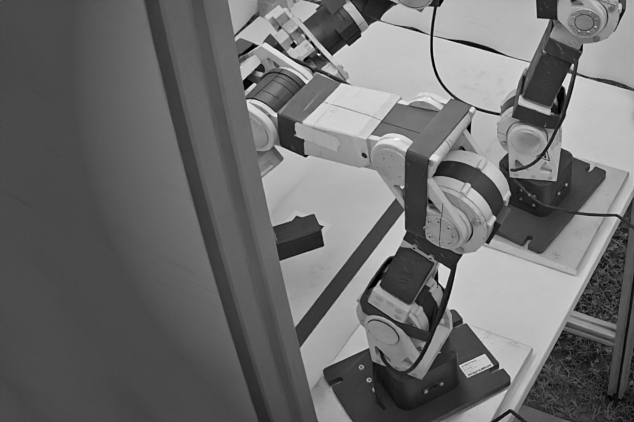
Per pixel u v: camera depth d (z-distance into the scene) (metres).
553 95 1.202
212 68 0.422
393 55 1.631
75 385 0.653
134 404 0.617
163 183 0.426
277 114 0.871
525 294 1.222
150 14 0.380
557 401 1.980
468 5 1.626
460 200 0.846
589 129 1.487
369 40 1.664
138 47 0.378
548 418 1.938
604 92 1.562
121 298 0.519
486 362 1.106
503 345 1.138
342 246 1.280
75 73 0.411
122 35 0.379
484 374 1.093
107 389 0.629
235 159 0.452
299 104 0.882
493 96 1.548
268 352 0.521
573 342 2.098
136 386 0.592
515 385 1.108
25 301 0.602
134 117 0.408
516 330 1.175
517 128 1.231
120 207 0.458
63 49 0.405
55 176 0.476
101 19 0.380
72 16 0.388
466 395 1.068
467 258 1.270
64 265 0.539
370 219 1.323
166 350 0.531
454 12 1.640
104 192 0.458
